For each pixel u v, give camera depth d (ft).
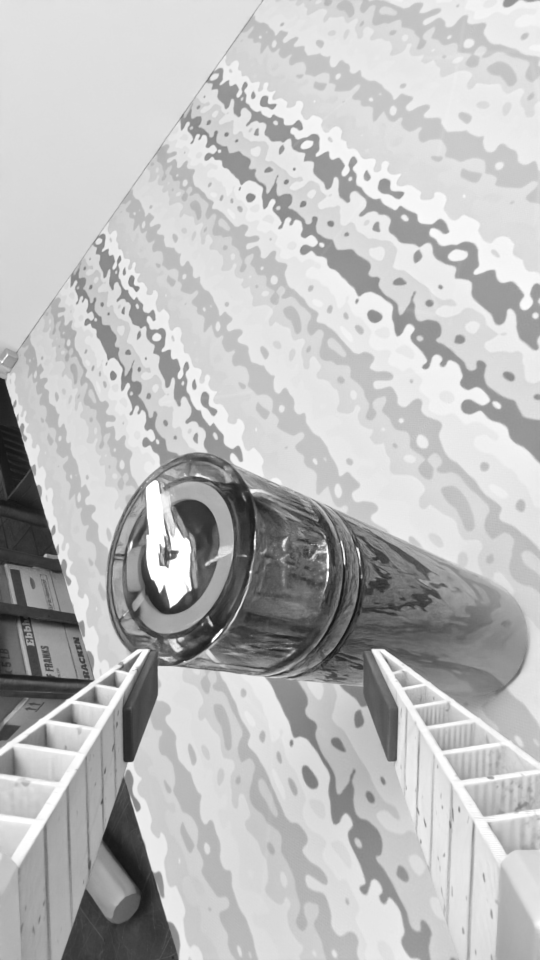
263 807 1.539
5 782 0.311
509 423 1.411
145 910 2.740
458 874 0.297
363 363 1.721
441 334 1.589
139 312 2.512
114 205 2.858
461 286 1.590
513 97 1.649
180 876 1.638
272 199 2.172
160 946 2.639
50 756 0.341
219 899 1.546
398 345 1.664
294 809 1.485
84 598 2.225
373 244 1.818
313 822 1.445
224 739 1.670
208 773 1.672
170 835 1.695
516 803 0.317
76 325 2.813
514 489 1.363
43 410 2.790
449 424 1.505
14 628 4.139
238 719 1.659
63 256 2.913
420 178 1.774
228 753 1.649
